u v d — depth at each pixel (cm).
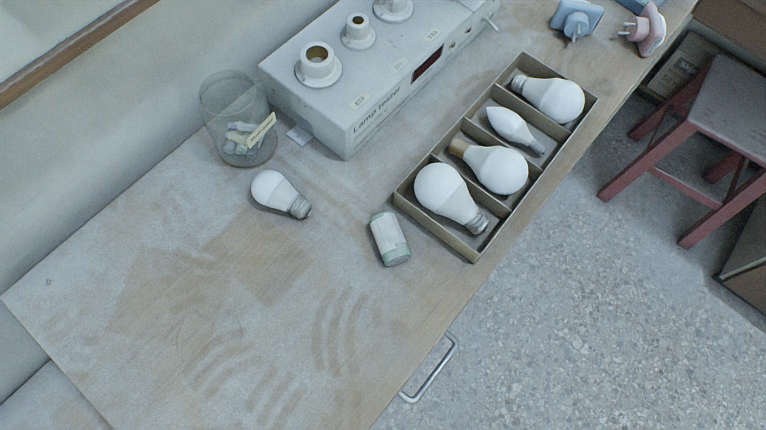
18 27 34.7
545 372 135.6
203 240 58.1
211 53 60.4
